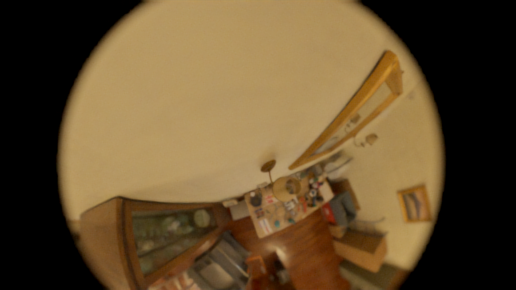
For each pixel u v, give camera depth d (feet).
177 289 2.745
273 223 3.687
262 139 0.757
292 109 0.532
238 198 6.450
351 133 1.551
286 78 0.326
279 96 0.417
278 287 2.930
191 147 0.535
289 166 2.279
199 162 0.726
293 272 3.976
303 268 4.036
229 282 2.034
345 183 4.821
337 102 0.547
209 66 0.209
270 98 0.417
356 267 2.318
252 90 0.351
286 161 1.722
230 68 0.240
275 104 0.462
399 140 1.302
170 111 0.285
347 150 4.401
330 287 2.686
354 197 4.159
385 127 1.823
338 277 3.004
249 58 0.222
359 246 2.529
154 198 1.093
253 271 4.195
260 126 0.601
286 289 2.609
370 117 0.980
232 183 1.810
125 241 0.386
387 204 1.988
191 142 0.498
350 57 0.191
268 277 3.934
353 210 3.741
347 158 4.136
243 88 0.331
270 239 5.238
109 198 0.475
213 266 2.329
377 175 2.656
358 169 3.853
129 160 0.341
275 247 4.969
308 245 4.827
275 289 2.837
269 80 0.323
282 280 3.041
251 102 0.410
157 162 0.497
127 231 0.492
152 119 0.265
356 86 0.384
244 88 0.332
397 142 1.413
